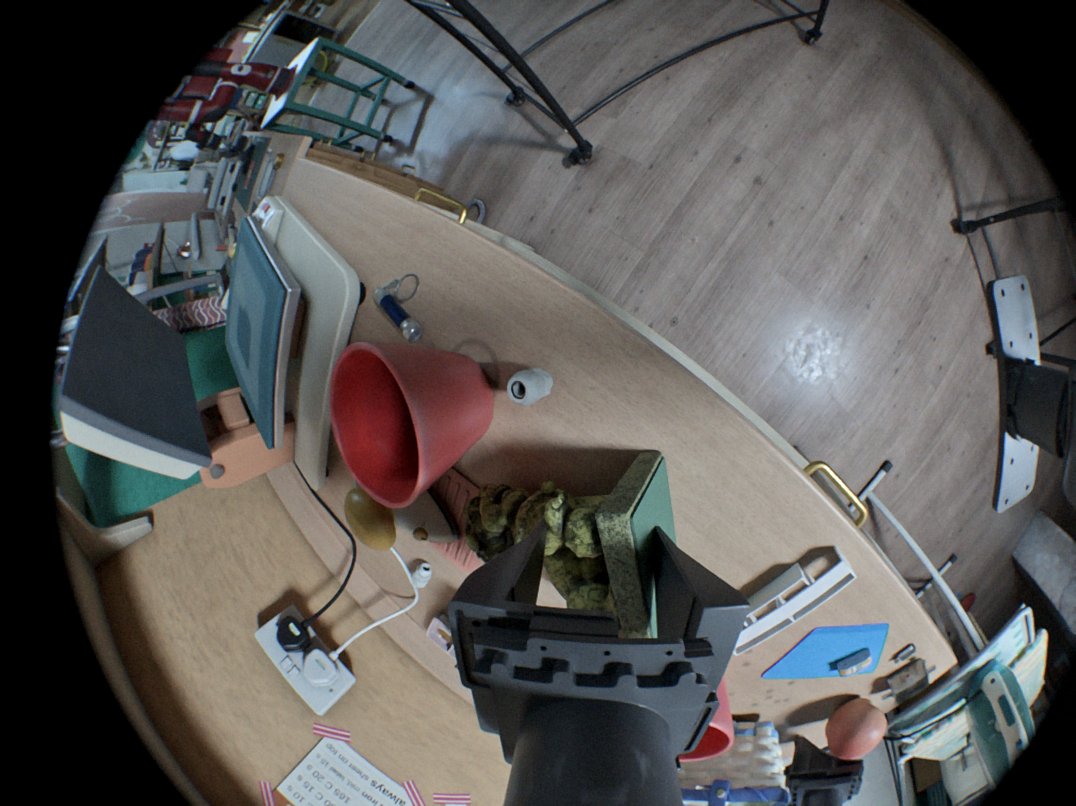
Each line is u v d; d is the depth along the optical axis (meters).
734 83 0.609
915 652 0.180
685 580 0.122
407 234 0.231
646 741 0.068
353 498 0.234
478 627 0.099
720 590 0.113
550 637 0.086
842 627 0.205
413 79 0.895
